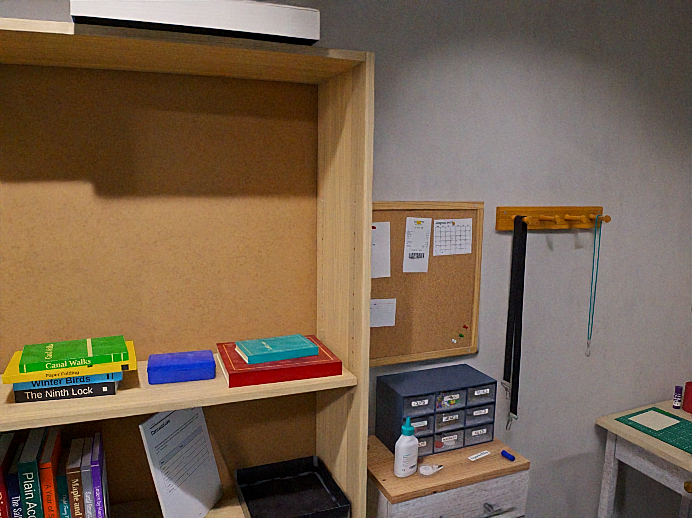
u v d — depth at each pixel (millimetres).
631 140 1722
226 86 1187
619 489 1946
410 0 1354
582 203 1673
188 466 1159
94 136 1097
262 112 1226
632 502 1990
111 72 1092
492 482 1287
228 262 1243
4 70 1016
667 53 1738
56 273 1104
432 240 1461
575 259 1693
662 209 1824
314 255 1323
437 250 1471
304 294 1327
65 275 1111
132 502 1225
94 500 1023
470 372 1472
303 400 1365
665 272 1875
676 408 1866
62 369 950
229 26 867
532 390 1698
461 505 1259
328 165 1224
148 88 1125
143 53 955
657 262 1850
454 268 1502
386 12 1333
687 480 1521
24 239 1072
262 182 1248
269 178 1253
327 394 1297
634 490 1983
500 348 1622
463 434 1395
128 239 1151
